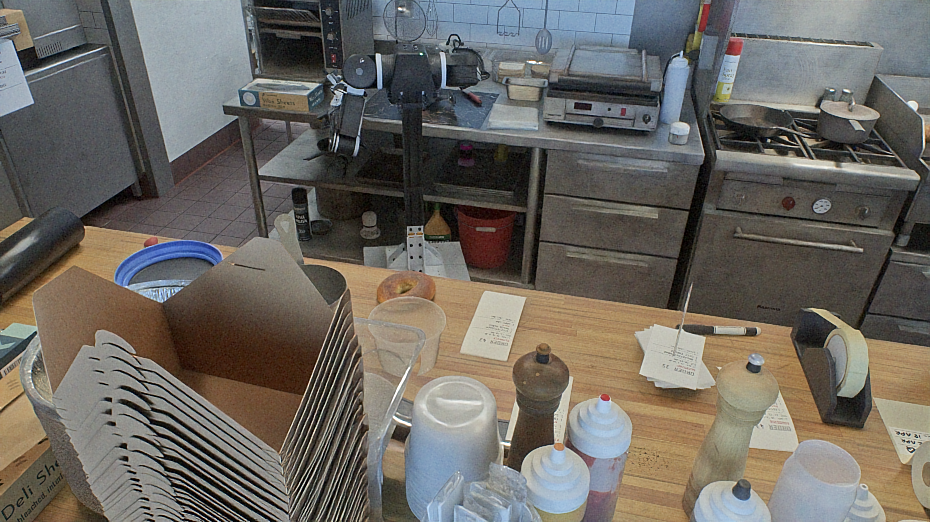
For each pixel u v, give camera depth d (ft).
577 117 7.377
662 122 7.716
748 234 7.071
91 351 1.263
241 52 14.348
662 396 3.098
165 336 1.777
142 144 11.709
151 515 1.564
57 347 1.458
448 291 3.797
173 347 1.807
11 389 2.743
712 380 3.076
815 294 7.453
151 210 11.834
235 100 8.048
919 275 7.098
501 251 8.705
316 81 8.244
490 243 8.544
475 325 3.490
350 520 1.780
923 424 2.978
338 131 6.340
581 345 3.406
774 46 8.099
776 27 8.417
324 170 8.960
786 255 7.282
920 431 2.941
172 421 1.303
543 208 7.755
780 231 7.150
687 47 8.667
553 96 7.325
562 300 3.746
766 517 2.072
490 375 3.196
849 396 2.968
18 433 2.543
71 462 2.192
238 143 14.580
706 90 7.635
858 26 8.207
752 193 7.116
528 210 7.938
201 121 13.249
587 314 3.637
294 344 1.699
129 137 11.552
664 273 7.854
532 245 8.197
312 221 9.703
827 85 8.199
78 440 1.506
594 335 3.480
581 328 3.529
